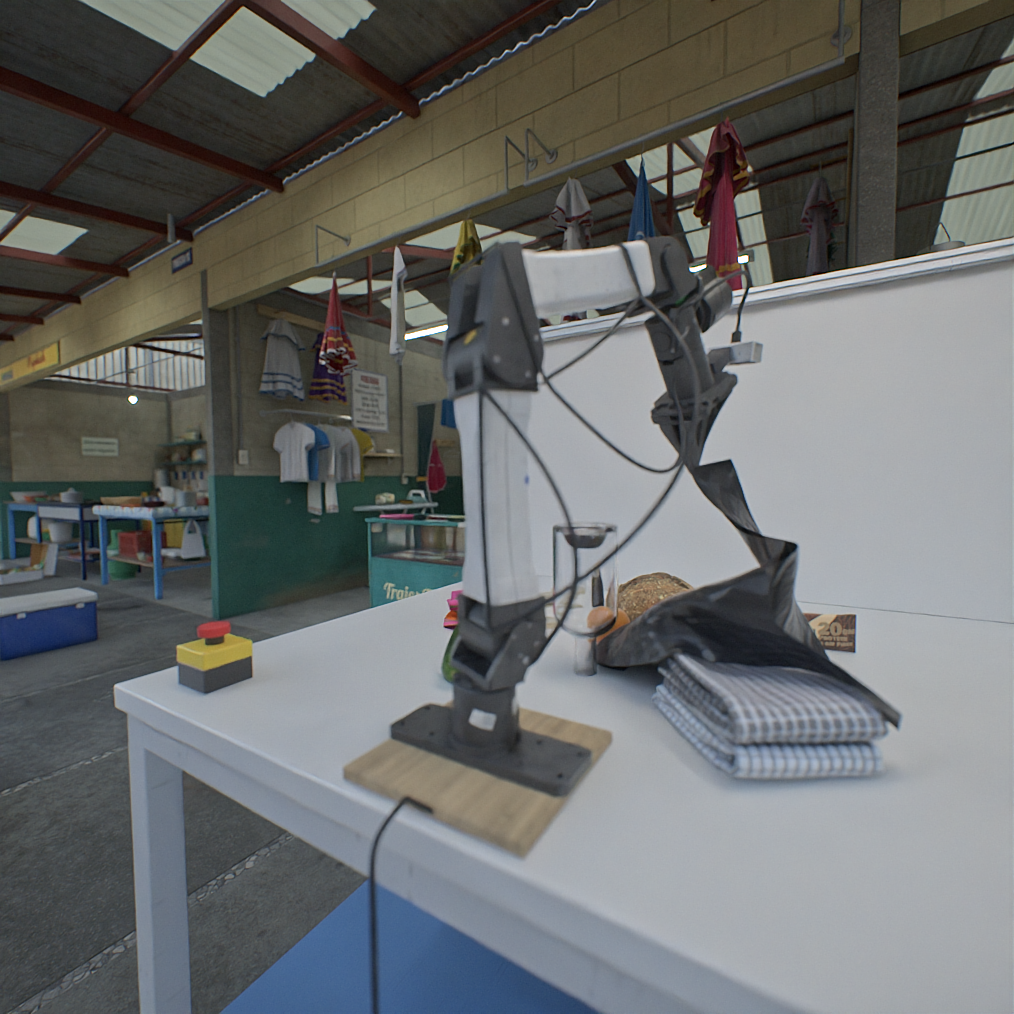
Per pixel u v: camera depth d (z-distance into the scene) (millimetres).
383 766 463
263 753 512
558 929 336
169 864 702
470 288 488
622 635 681
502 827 380
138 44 2194
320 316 4759
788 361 1102
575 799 433
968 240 5806
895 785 447
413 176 2689
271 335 4199
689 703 524
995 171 4958
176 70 2296
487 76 2405
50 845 1523
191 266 4025
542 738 491
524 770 437
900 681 673
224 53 2288
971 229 5648
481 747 459
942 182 5151
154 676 720
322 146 3039
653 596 915
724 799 430
